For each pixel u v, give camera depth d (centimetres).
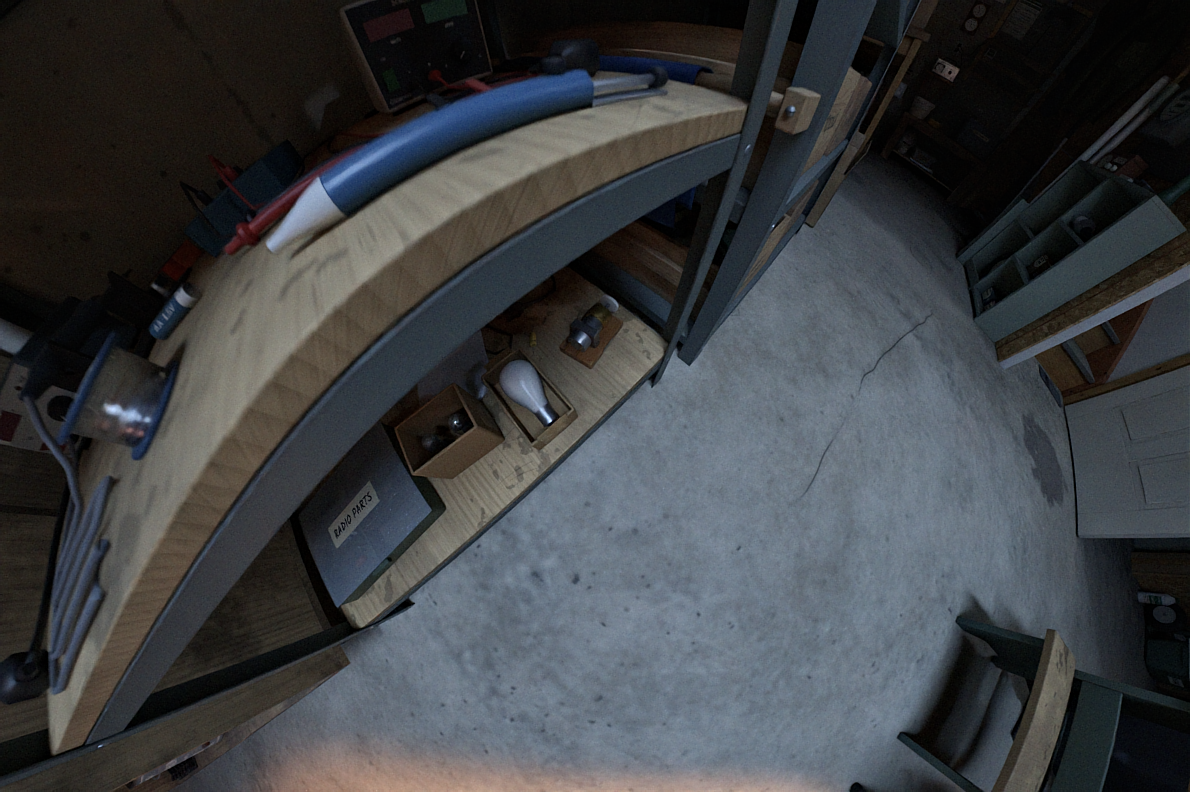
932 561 30.6
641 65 16.0
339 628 21.7
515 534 44.5
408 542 29.2
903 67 43.6
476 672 31.4
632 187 10.2
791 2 5.5
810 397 53.0
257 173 9.4
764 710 24.5
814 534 40.1
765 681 27.7
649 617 36.8
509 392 35.8
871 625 28.3
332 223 6.7
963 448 40.7
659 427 52.5
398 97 15.5
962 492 35.7
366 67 11.6
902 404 49.5
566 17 30.1
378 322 6.3
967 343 55.9
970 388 48.2
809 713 22.0
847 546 37.6
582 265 63.8
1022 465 32.2
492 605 38.2
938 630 22.2
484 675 31.2
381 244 5.8
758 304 64.9
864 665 24.3
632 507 46.2
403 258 5.8
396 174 7.0
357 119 24.0
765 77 9.3
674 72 14.9
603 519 45.4
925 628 23.7
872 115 145.9
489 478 35.5
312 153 17.2
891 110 127.4
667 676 30.9
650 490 47.4
